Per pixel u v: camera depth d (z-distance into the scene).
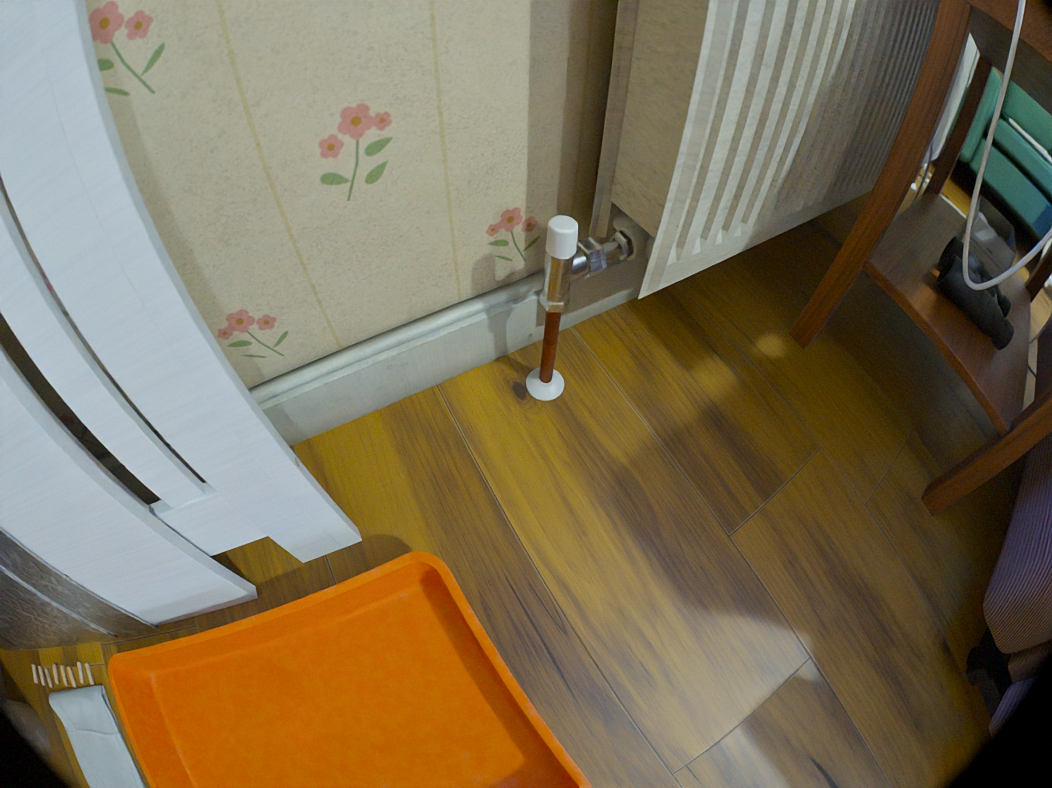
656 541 0.381
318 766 0.221
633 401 0.485
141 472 0.218
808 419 0.458
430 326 0.431
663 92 0.266
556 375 0.497
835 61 0.258
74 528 0.180
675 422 0.466
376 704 0.274
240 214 0.263
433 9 0.228
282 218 0.284
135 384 0.186
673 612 0.333
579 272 0.359
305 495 0.306
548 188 0.396
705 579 0.351
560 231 0.319
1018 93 0.660
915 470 0.390
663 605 0.339
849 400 0.471
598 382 0.502
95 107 0.106
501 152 0.342
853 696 0.229
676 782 0.215
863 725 0.199
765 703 0.254
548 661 0.310
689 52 0.227
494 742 0.256
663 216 0.310
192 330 0.192
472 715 0.273
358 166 0.289
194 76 0.180
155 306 0.173
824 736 0.208
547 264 0.351
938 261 0.403
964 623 0.227
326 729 0.250
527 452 0.447
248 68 0.197
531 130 0.339
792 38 0.219
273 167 0.254
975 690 0.145
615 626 0.329
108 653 0.239
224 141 0.221
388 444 0.451
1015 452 0.214
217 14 0.161
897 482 0.385
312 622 0.311
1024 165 0.637
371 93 0.253
